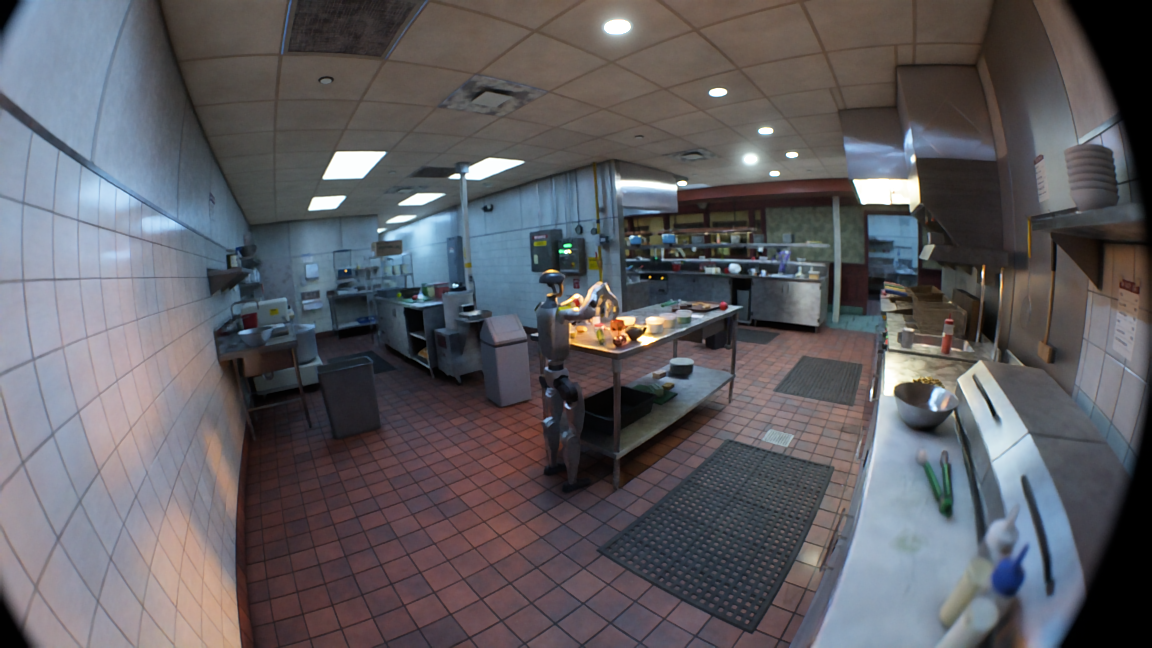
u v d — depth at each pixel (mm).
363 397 2987
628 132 3485
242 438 2399
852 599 324
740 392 3378
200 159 1795
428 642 1078
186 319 1465
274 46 1214
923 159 1319
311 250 7095
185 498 891
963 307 1399
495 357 3437
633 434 2273
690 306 3094
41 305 259
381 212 7757
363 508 1959
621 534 1721
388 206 7070
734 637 970
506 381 3509
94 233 500
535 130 3356
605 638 1097
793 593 1087
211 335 2046
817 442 2231
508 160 4474
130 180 719
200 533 900
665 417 2462
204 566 797
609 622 1180
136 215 808
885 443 686
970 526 306
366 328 8093
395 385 4272
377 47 1530
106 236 577
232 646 650
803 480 1849
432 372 4471
